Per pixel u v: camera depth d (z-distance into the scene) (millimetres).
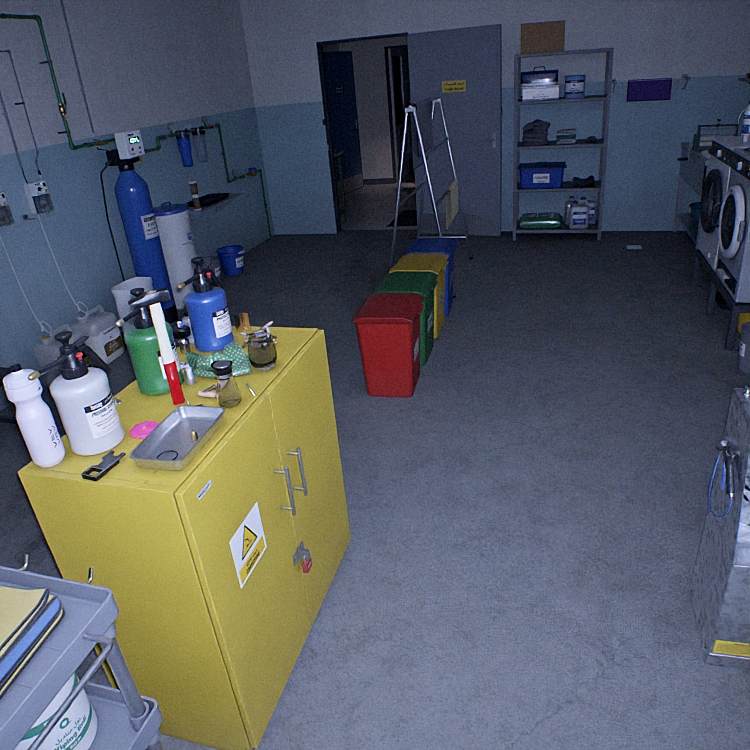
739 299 3645
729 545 1719
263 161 7217
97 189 4610
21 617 1112
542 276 5334
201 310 1876
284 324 4808
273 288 5655
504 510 2619
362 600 2237
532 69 6012
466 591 2233
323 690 1914
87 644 1085
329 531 2195
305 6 6306
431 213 6860
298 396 1862
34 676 1041
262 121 6998
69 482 1364
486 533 2501
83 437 1416
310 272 6012
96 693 1369
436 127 6405
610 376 3607
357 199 9238
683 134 5904
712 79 5623
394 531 2560
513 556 2371
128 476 1351
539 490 2719
